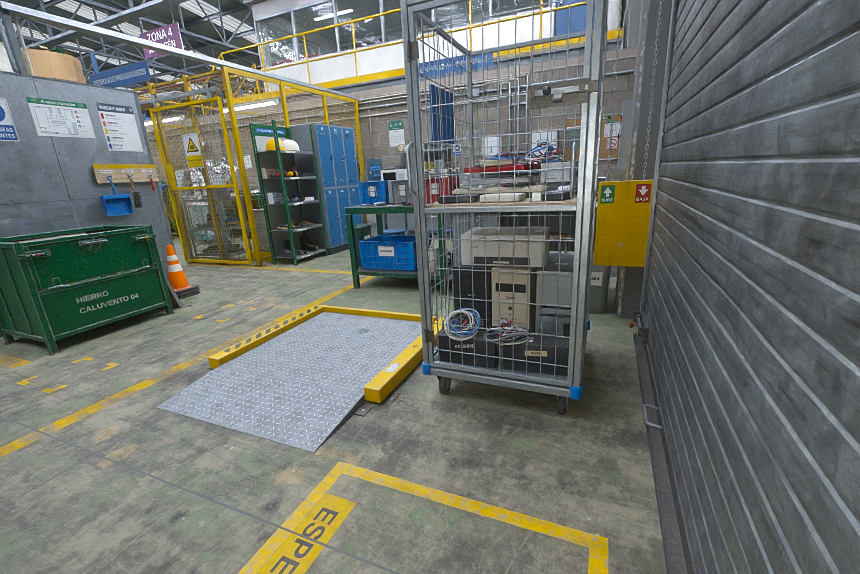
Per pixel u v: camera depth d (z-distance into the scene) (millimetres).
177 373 2351
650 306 2189
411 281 4094
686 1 1749
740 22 946
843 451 447
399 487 1393
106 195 3483
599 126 1982
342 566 1121
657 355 1817
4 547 1244
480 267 1986
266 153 5108
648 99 2385
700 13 1411
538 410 1790
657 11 2252
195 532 1259
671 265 1624
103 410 1997
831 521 459
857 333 437
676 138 1728
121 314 3122
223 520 1298
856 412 430
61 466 1601
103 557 1191
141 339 2922
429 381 2095
